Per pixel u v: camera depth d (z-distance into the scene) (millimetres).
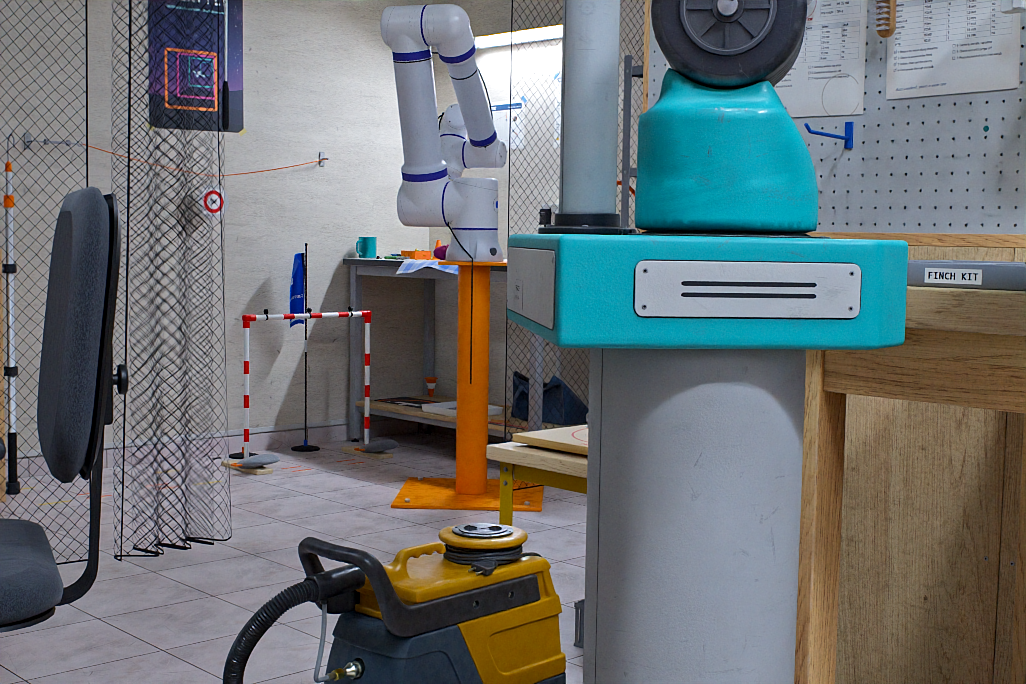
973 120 1878
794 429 998
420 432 6039
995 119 1854
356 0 5653
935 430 1942
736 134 961
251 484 4720
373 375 5860
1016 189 1840
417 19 4255
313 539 2094
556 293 922
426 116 4391
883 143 1985
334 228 5658
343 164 5667
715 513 967
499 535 2269
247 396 4983
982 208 1877
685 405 962
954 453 1922
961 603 1923
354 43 5662
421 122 4392
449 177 4763
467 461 4529
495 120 5670
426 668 2102
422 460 5288
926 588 1964
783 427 984
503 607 2228
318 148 5572
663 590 977
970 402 1269
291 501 4433
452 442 5762
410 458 5330
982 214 1875
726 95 978
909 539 1981
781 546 994
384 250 5854
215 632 2962
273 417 5509
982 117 1868
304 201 5542
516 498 4487
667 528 973
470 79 4410
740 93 977
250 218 5365
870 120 2000
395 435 5936
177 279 5155
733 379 960
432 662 2111
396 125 5851
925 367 1302
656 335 927
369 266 5589
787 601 1007
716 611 973
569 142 1173
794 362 990
